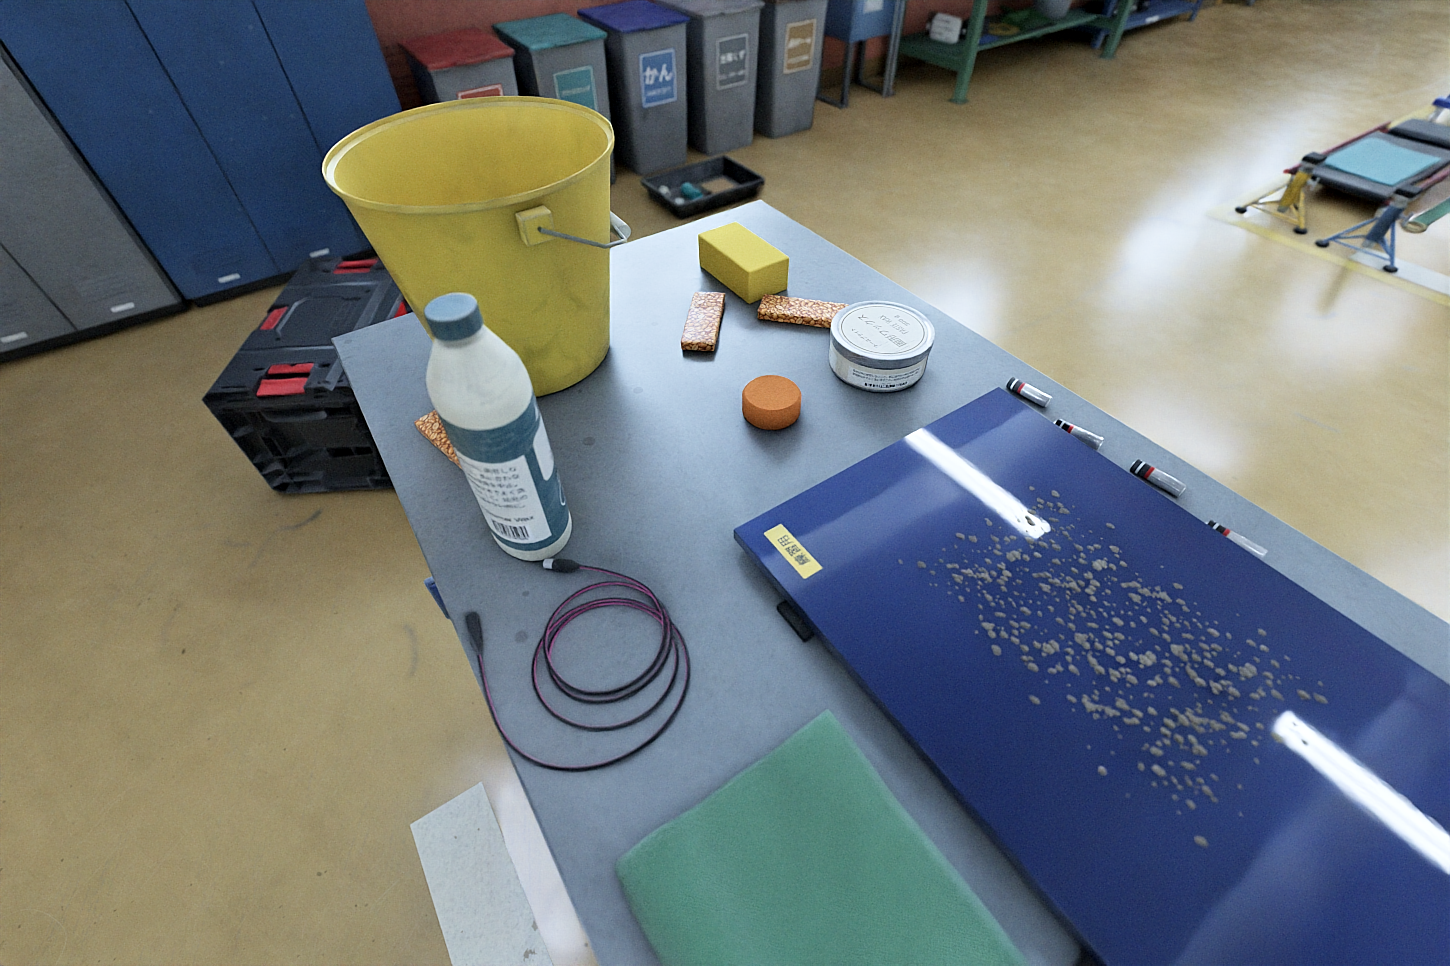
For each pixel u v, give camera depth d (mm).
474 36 2493
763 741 490
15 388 2013
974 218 2639
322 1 1969
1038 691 489
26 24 1685
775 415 701
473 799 1172
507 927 1041
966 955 386
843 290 912
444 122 738
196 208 2103
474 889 1077
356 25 2046
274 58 1988
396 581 1498
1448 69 3754
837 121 3397
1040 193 2780
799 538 591
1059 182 2849
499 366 476
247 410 1471
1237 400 1860
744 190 2753
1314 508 1587
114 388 2003
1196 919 391
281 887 1086
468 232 580
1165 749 459
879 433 714
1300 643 511
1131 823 427
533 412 509
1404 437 1746
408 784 1194
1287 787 440
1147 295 2234
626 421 736
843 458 689
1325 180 2605
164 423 1888
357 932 1042
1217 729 466
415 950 1024
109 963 1021
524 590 585
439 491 669
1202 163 2952
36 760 1237
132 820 1162
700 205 2679
